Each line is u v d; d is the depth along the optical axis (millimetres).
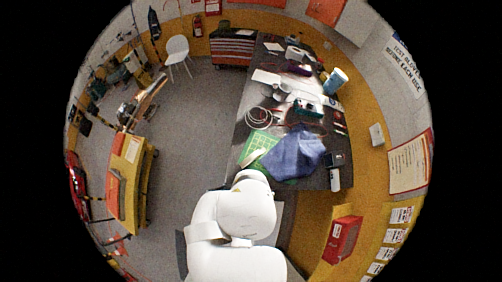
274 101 586
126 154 785
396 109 197
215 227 112
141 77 1243
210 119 1508
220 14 969
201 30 1251
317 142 521
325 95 672
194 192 1183
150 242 781
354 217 337
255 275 57
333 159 436
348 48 457
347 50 479
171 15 756
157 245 796
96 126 1147
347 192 525
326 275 238
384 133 303
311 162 451
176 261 755
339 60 623
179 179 1208
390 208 152
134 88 1632
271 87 621
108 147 1113
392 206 144
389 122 262
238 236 116
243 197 141
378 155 339
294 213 1139
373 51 222
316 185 458
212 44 1279
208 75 1806
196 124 1464
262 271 61
